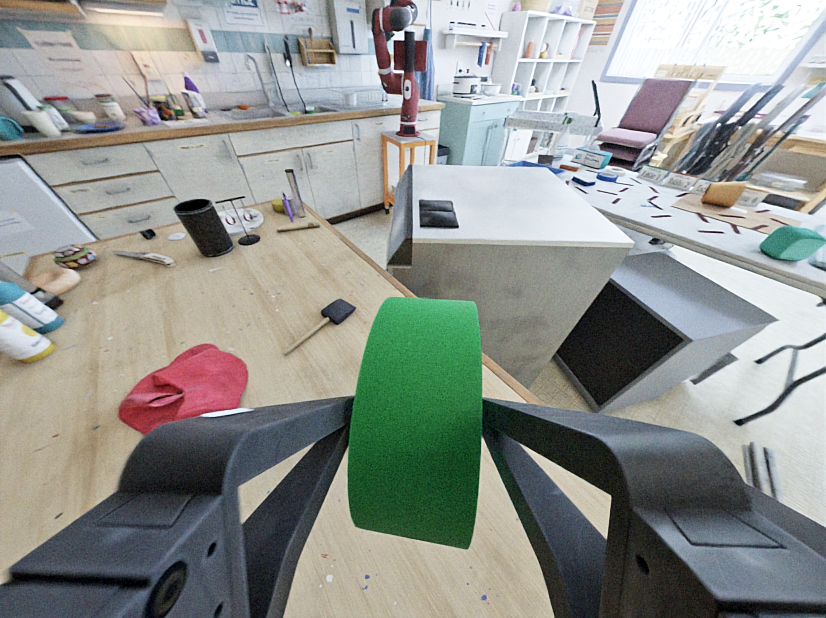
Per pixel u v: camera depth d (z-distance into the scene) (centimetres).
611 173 152.6
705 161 196.4
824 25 251.5
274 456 5.7
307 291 57.9
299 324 50.8
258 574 6.0
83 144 133.7
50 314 48.0
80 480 32.0
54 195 139.7
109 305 53.7
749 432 121.2
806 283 86.2
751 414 118.4
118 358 44.6
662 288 101.7
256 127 172.6
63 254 59.1
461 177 101.2
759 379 141.5
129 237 73.1
